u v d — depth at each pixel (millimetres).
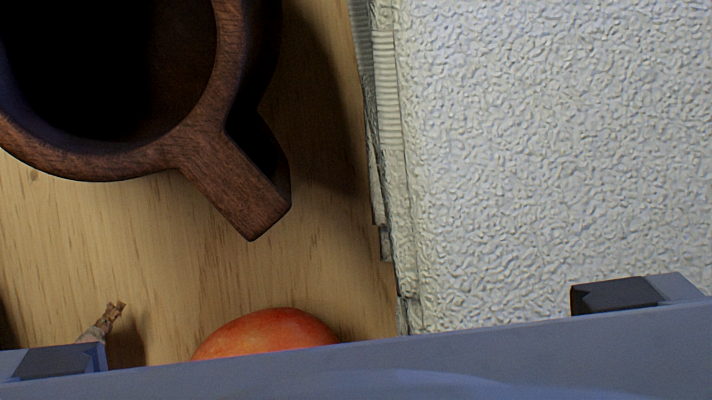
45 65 681
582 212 519
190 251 719
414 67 513
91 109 683
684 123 518
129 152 544
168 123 676
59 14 699
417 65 513
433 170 516
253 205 546
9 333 723
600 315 150
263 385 96
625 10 514
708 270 518
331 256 719
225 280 720
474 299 521
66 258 720
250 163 545
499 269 519
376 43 553
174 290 721
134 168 543
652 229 518
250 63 582
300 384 95
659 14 514
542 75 516
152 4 700
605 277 519
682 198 519
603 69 516
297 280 720
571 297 201
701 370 129
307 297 720
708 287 519
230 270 720
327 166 715
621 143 518
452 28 513
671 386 126
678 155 518
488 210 518
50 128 584
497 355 140
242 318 675
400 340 149
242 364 147
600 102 517
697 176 518
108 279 721
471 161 517
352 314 721
